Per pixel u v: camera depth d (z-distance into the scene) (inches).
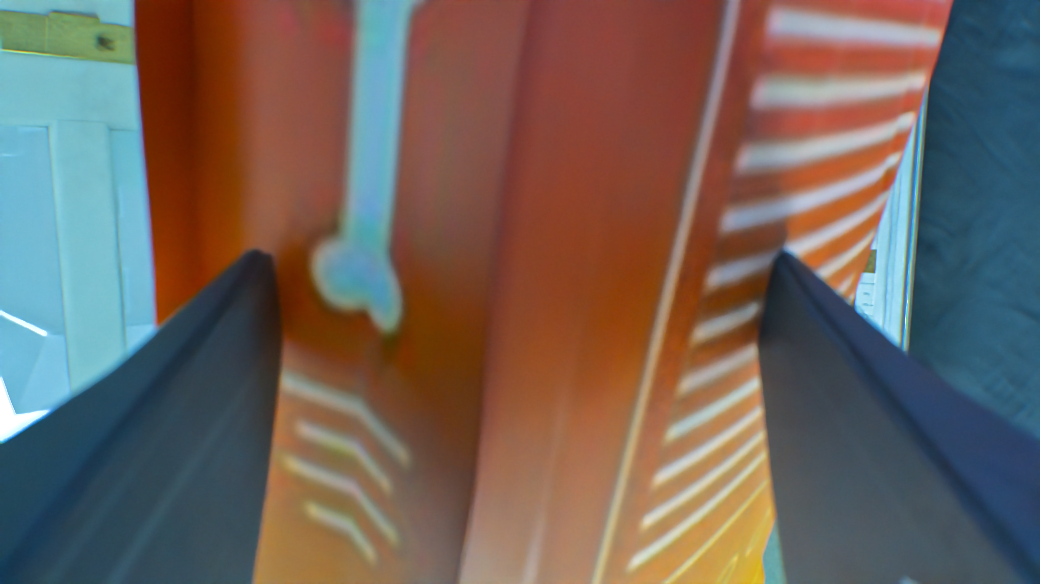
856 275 5.39
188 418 2.92
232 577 3.36
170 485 2.80
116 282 75.75
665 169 2.81
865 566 2.83
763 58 2.95
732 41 2.78
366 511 4.06
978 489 2.27
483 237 3.00
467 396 3.26
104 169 73.93
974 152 32.63
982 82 32.17
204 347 3.03
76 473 2.34
